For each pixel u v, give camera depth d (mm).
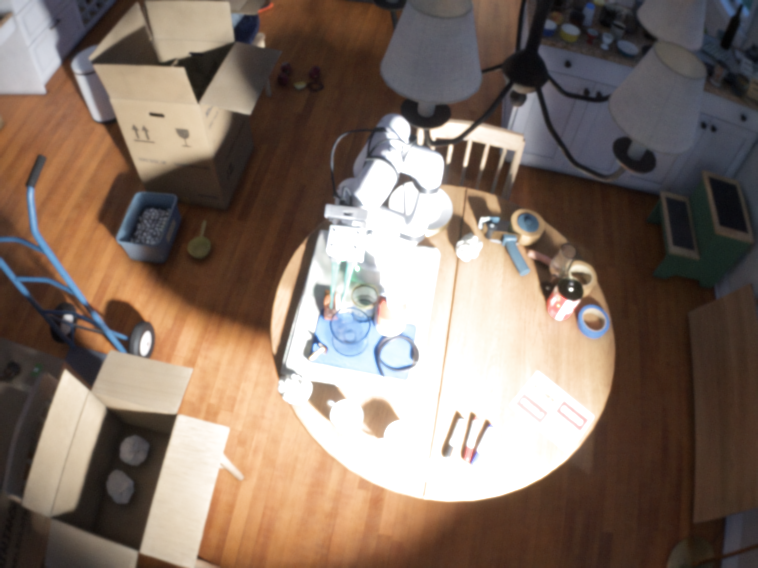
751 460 1861
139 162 2609
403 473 1434
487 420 1515
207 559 1955
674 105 595
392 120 1296
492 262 1787
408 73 649
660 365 2434
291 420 2271
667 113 605
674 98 589
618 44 2232
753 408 1965
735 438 1992
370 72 3432
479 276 1758
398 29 637
